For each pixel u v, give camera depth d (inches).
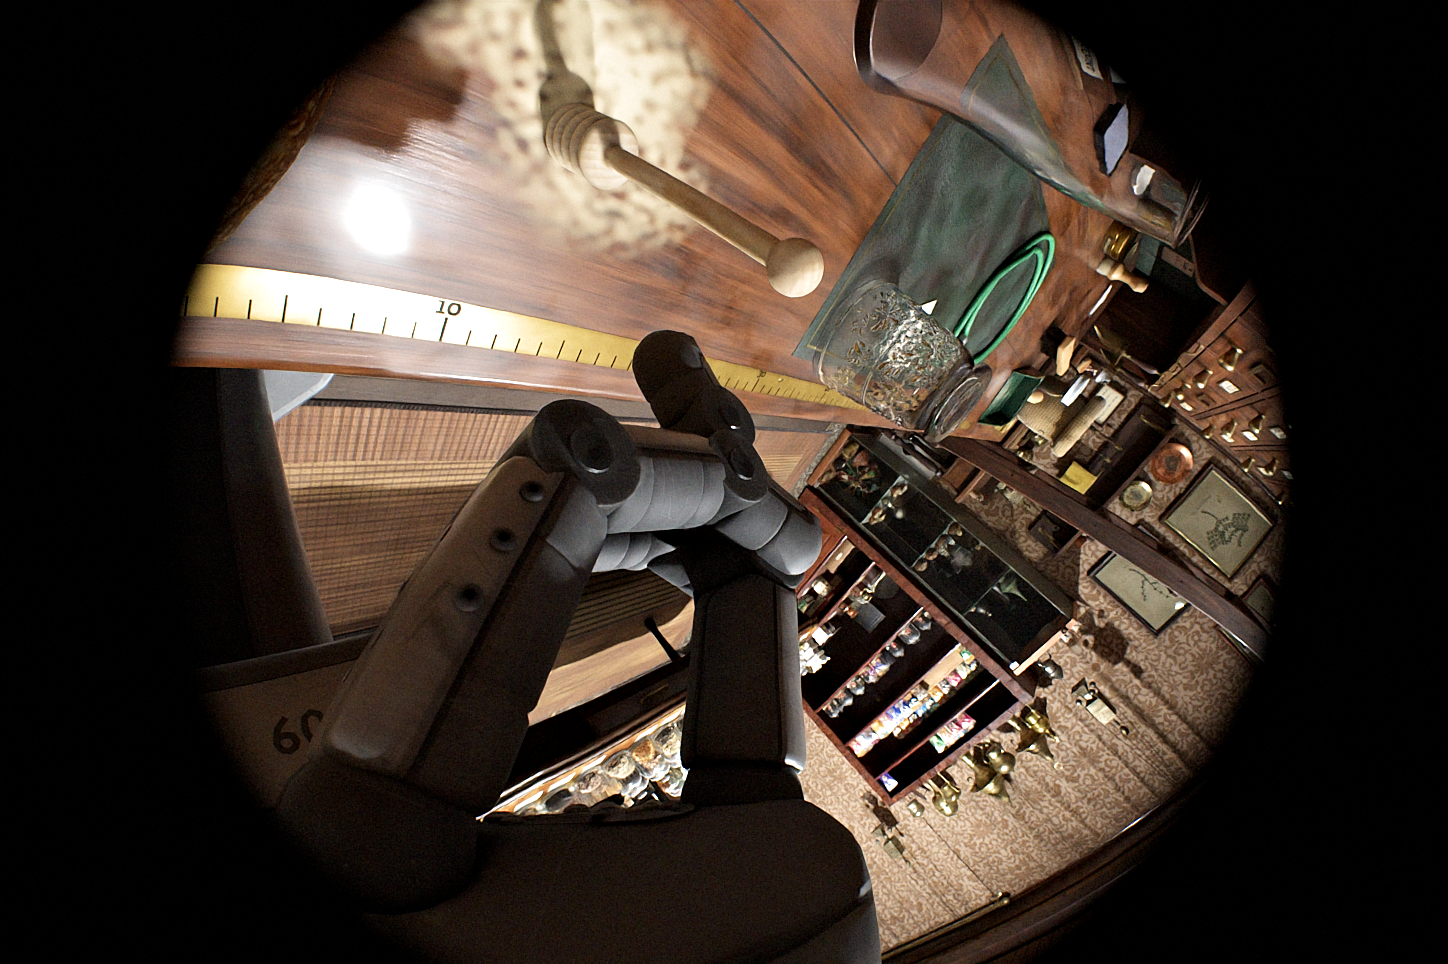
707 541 3.69
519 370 7.94
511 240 6.44
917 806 117.05
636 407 65.09
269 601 14.15
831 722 133.54
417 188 5.25
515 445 2.25
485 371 7.53
